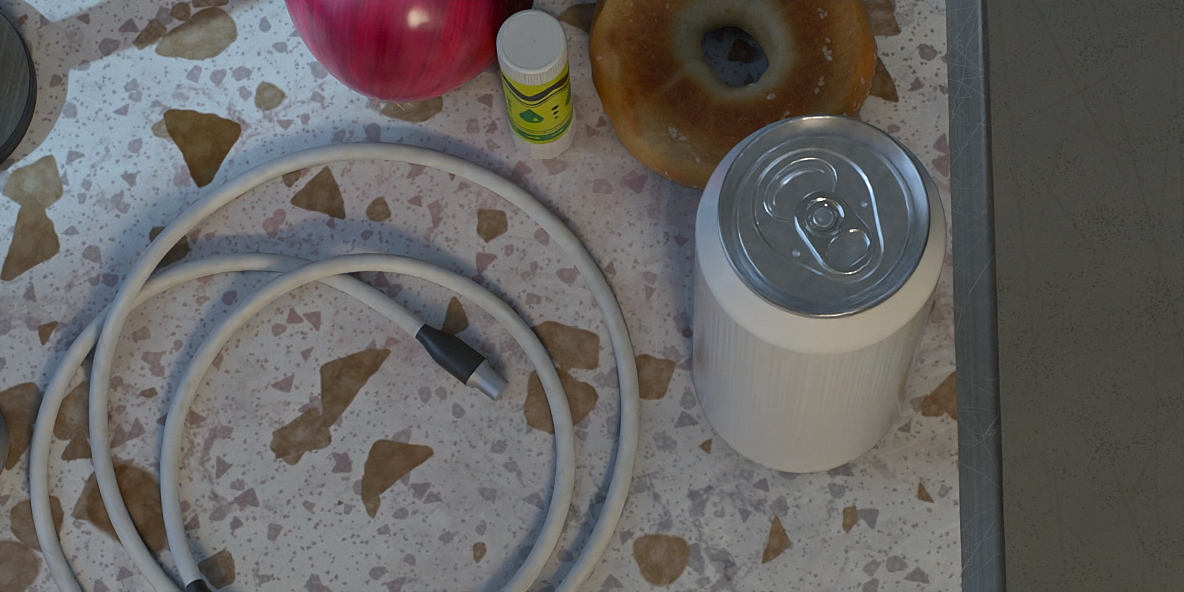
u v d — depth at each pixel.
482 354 0.980
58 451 0.975
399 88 0.963
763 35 0.981
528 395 0.976
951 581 0.957
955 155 0.994
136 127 1.003
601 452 0.970
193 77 1.007
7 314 0.987
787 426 0.904
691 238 0.988
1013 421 1.872
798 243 0.818
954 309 0.980
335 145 0.994
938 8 1.006
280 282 0.977
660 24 0.978
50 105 1.006
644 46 0.977
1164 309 1.888
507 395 0.976
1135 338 1.884
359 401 0.977
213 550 0.966
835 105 0.971
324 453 0.973
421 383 0.978
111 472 0.968
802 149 0.824
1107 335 1.885
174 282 0.984
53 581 0.964
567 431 0.967
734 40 1.005
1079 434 1.869
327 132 1.001
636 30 0.978
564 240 0.983
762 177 0.823
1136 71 1.929
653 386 0.976
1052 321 1.888
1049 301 1.891
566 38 0.922
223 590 0.962
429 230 0.991
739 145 0.835
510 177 0.995
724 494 0.966
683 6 0.979
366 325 0.983
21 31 1.013
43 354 0.984
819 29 0.976
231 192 0.990
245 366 0.981
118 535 0.963
